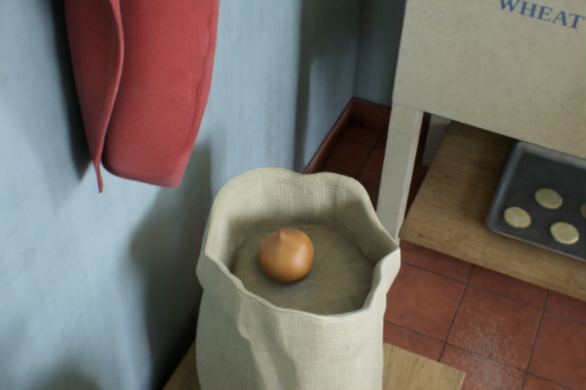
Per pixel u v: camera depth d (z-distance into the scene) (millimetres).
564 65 1125
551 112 1180
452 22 1150
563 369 1451
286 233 975
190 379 1247
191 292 1281
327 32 1539
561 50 1112
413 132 1305
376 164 1820
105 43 700
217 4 736
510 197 1565
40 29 721
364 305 908
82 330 972
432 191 1567
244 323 904
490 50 1154
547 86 1156
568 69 1126
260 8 1189
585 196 1583
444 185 1582
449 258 1628
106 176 913
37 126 761
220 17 1068
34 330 869
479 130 1715
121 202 966
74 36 719
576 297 1418
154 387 1256
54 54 751
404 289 1561
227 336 994
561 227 1506
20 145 745
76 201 868
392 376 1277
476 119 1238
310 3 1394
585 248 1479
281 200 1049
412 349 1460
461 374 1288
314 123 1648
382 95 1844
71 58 779
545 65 1136
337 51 1645
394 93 1266
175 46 728
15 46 696
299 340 871
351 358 916
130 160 807
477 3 1116
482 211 1536
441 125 1738
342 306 975
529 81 1162
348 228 1048
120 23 657
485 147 1675
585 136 1183
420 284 1573
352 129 1905
